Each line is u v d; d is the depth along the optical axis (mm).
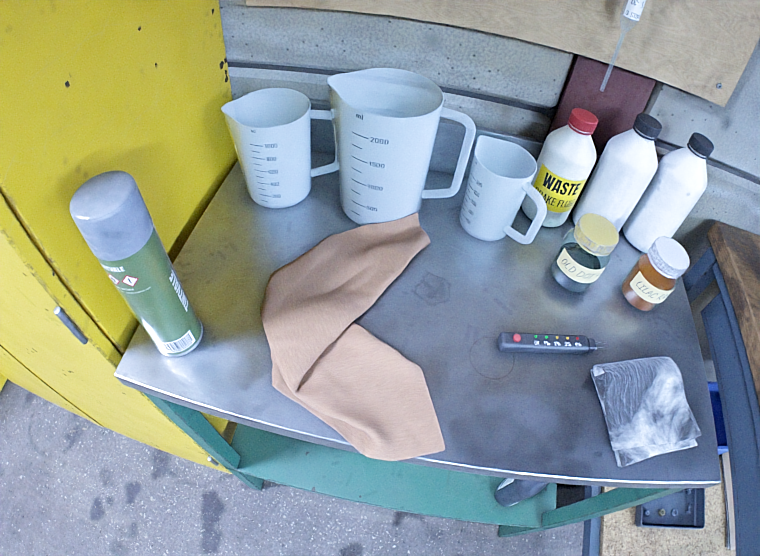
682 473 404
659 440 429
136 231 333
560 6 460
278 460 906
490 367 497
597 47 488
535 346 498
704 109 516
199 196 658
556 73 555
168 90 500
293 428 439
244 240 601
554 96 585
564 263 550
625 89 541
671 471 407
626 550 823
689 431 428
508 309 551
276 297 522
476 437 442
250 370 479
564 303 561
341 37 587
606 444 435
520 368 497
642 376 466
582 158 543
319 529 1076
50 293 368
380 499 864
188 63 527
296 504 1117
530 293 569
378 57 602
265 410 450
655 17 427
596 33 473
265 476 880
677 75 476
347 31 577
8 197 290
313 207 650
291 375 458
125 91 416
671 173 526
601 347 507
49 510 988
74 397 840
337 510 1114
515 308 552
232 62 662
